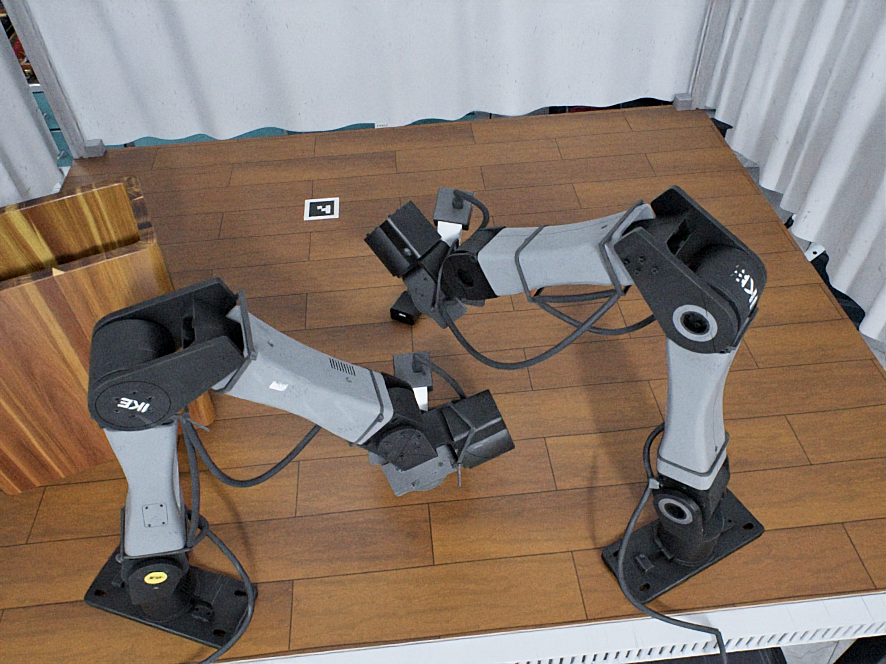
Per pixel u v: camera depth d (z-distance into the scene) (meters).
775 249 1.231
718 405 0.707
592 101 1.580
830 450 0.947
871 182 1.059
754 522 0.867
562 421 0.994
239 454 0.974
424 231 0.805
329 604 0.825
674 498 0.752
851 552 0.847
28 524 0.910
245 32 1.418
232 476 0.950
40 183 1.396
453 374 1.060
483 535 0.879
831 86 1.135
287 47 1.421
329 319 1.149
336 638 0.798
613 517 0.889
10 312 0.758
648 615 0.804
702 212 0.609
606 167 1.420
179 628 0.801
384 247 0.809
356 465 0.955
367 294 1.187
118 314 0.583
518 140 1.500
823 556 0.845
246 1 1.370
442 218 0.841
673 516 0.772
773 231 1.265
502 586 0.833
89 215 0.875
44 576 0.861
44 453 0.913
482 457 0.766
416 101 1.540
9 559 0.877
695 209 0.610
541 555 0.858
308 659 0.786
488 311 1.149
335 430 0.665
